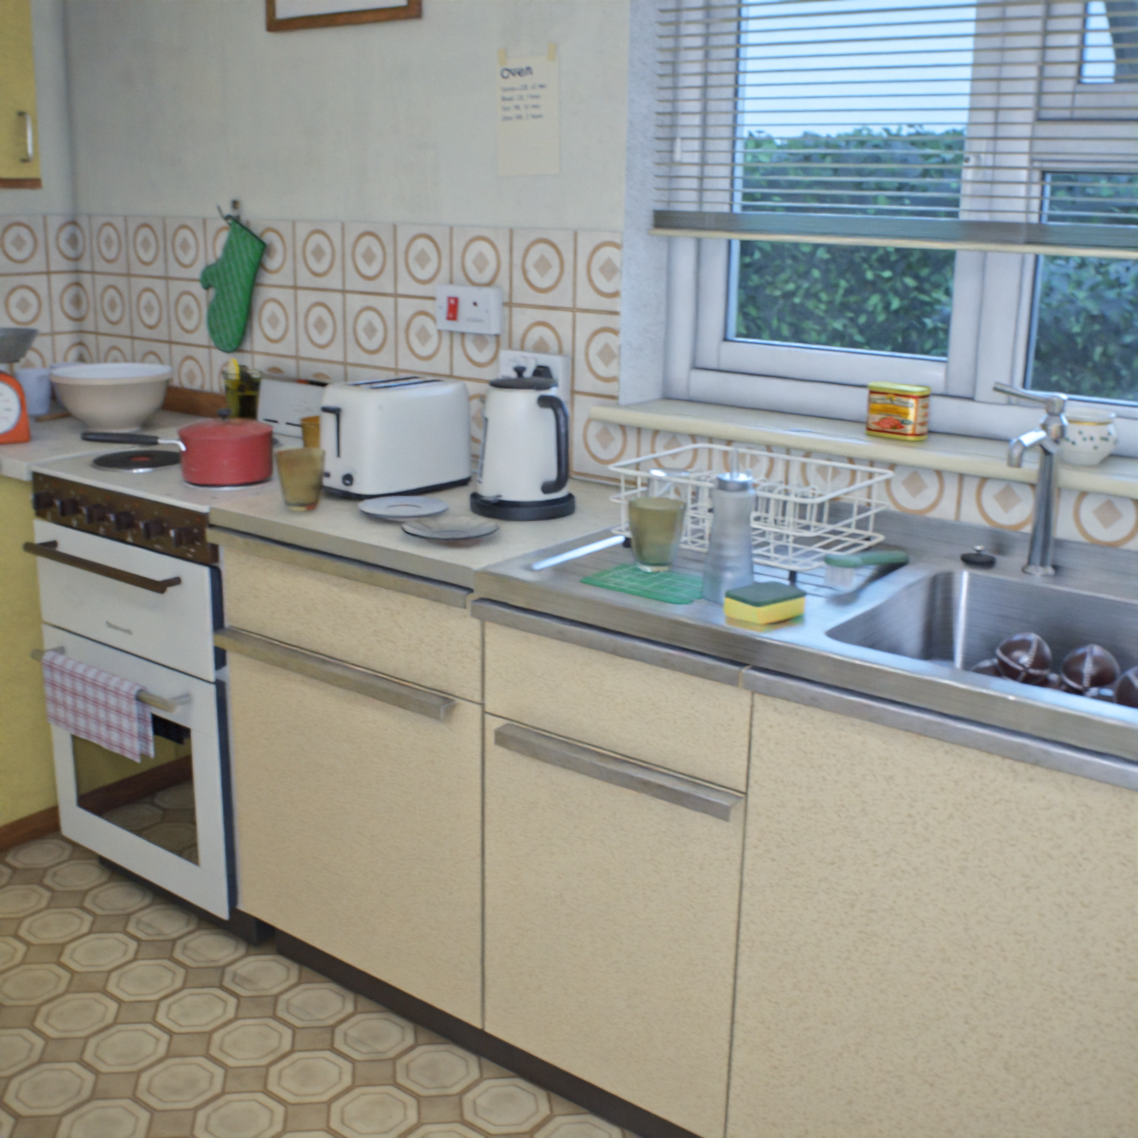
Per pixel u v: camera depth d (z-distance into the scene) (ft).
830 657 5.324
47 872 9.490
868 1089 5.699
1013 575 6.483
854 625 5.863
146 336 10.817
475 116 8.369
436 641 6.761
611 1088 6.633
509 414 7.280
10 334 9.466
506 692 6.536
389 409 7.623
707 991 6.136
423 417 7.809
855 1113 5.764
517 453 7.302
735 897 5.933
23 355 9.210
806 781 5.591
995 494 6.798
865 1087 5.706
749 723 5.713
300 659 7.290
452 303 8.607
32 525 9.254
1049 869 5.008
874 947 5.544
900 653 6.289
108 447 9.209
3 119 9.435
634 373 8.218
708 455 7.798
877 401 7.204
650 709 6.017
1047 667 6.007
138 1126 6.912
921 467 6.899
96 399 9.507
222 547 7.737
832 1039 5.763
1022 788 5.013
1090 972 4.984
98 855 9.535
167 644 8.060
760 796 5.747
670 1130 6.797
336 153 9.159
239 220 9.849
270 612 7.523
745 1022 6.036
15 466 8.773
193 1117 6.996
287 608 7.425
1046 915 5.050
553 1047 6.827
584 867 6.450
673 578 6.375
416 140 8.701
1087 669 5.862
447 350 8.866
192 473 8.020
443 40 8.405
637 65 7.707
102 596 8.392
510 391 7.261
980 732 4.953
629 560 6.701
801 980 5.803
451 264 8.700
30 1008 7.893
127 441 7.853
